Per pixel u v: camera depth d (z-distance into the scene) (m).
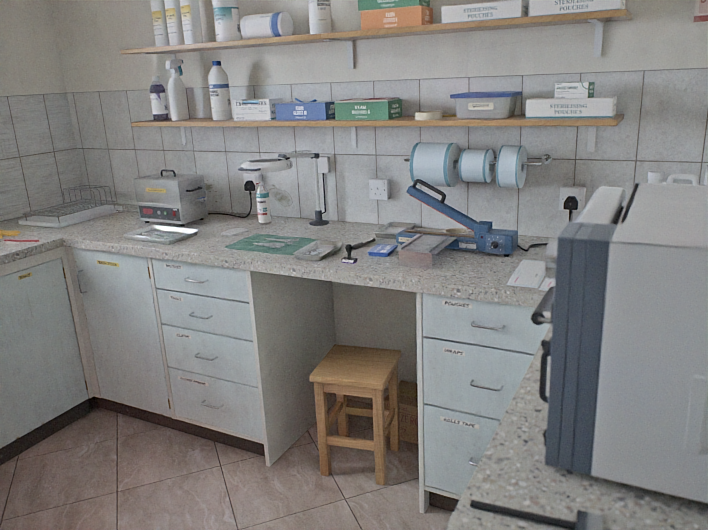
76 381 2.846
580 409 0.927
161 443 2.711
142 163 3.199
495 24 1.980
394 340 2.766
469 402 1.990
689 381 0.842
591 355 0.895
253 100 2.635
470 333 1.917
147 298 2.565
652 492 0.937
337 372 2.319
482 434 2.002
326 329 2.829
